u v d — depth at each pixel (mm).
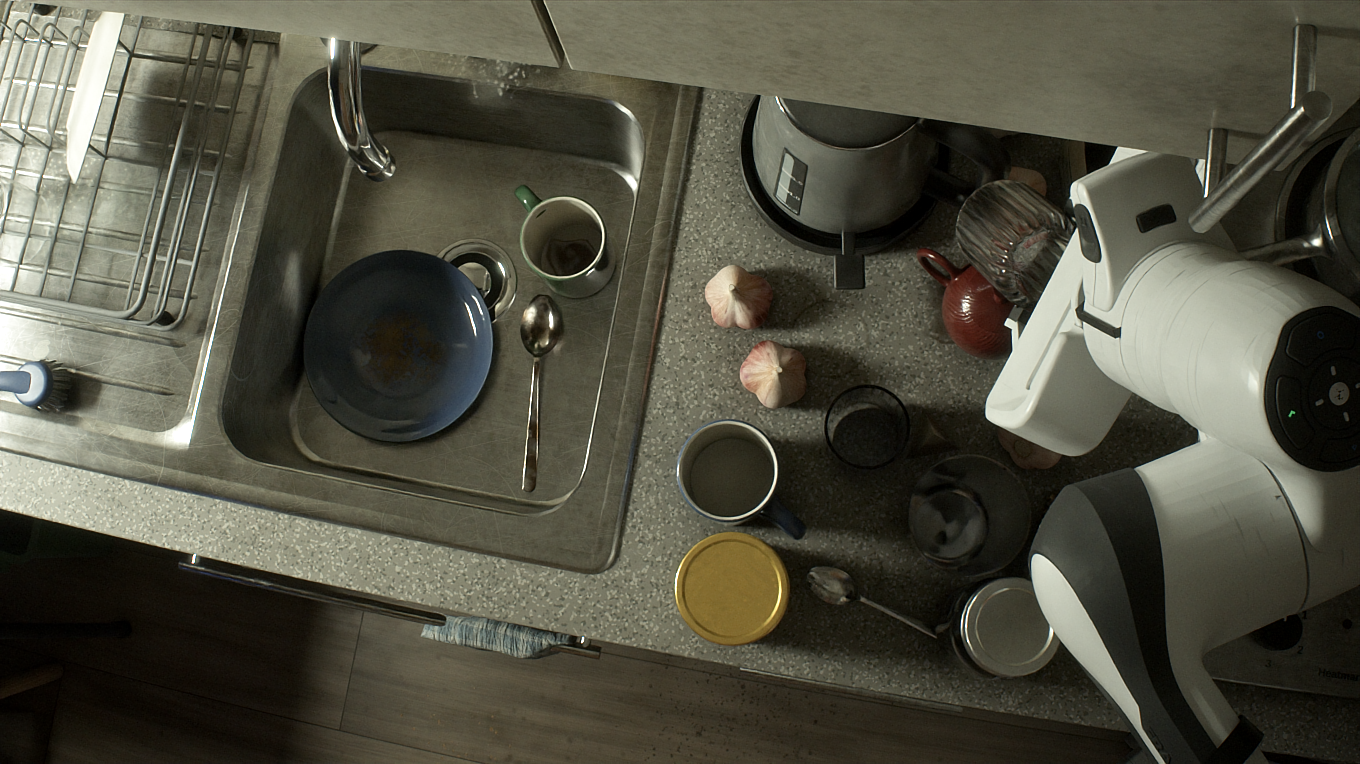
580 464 1414
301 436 1460
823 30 642
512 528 1256
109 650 2210
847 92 712
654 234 1299
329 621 2173
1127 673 653
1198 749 629
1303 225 1191
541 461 1420
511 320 1457
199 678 2180
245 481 1300
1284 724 1125
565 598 1238
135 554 2240
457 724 2110
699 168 1310
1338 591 672
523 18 700
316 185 1459
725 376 1263
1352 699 1121
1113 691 675
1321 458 609
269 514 1292
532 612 1239
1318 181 1175
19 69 1441
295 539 1284
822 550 1217
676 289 1288
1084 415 815
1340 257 1117
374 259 1473
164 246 1371
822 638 1200
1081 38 593
